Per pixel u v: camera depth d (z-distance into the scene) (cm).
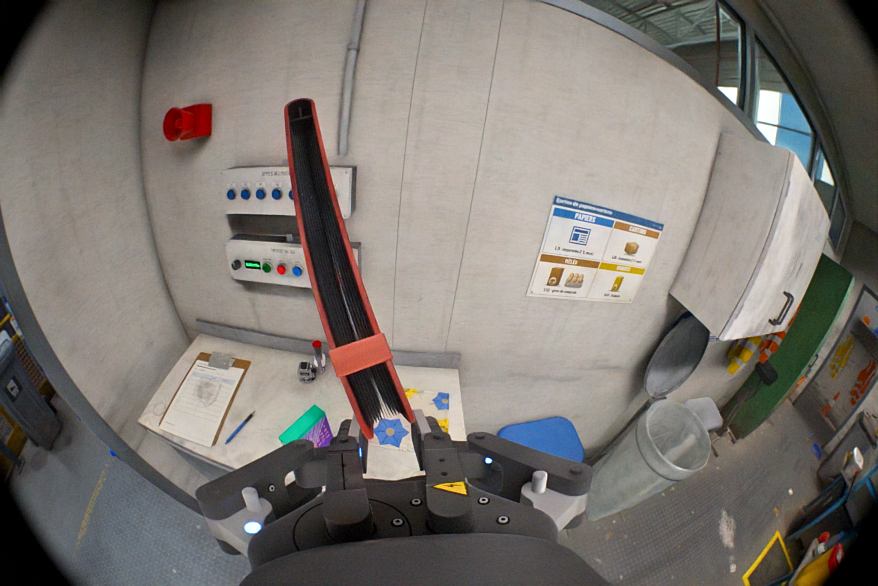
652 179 61.8
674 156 58.1
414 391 78.5
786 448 100.0
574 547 93.8
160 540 42.2
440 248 69.5
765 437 125.8
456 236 68.1
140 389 49.8
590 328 86.7
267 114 49.3
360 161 57.7
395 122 54.0
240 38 37.7
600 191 63.6
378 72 48.0
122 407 39.3
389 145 56.5
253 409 60.1
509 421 111.5
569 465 7.7
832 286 65.2
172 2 23.2
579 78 49.5
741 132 51.3
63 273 22.0
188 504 54.5
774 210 37.5
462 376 93.3
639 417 130.0
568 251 71.5
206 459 43.4
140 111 38.6
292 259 61.2
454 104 52.8
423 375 84.8
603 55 45.9
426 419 14.3
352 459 7.9
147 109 39.2
